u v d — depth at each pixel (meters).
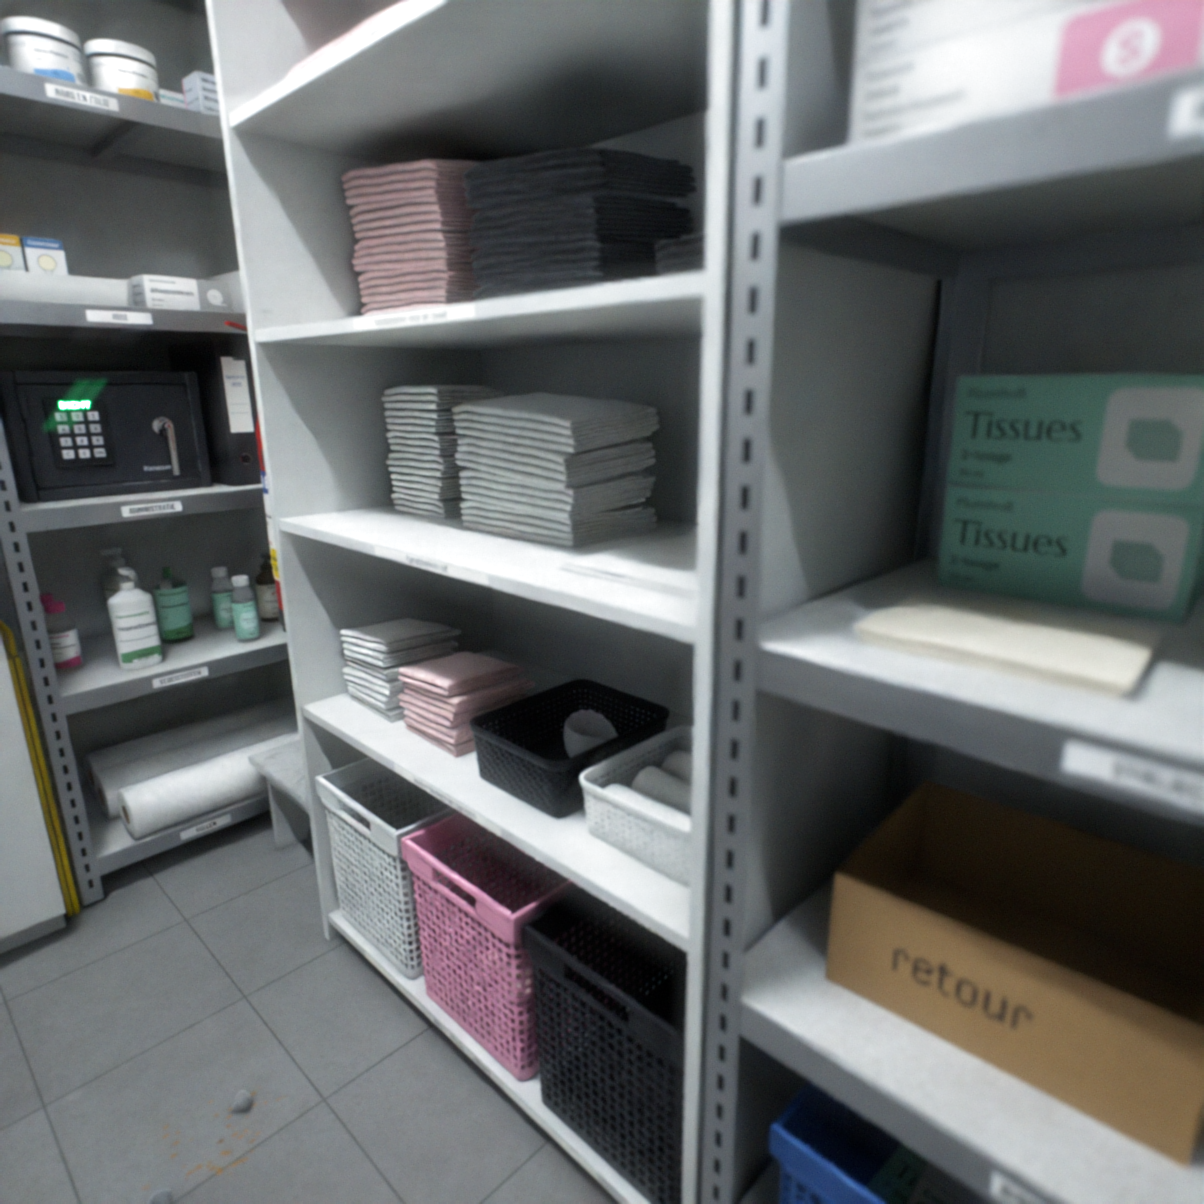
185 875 1.723
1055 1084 0.644
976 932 0.663
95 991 1.392
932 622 0.664
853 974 0.757
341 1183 1.053
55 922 1.546
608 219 0.898
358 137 1.178
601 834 0.958
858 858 0.783
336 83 0.969
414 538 1.116
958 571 0.818
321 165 1.236
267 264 1.204
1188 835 0.853
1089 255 0.803
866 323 0.786
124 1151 1.099
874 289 0.785
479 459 1.128
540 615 1.553
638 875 0.897
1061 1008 0.627
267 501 1.380
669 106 1.057
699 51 0.884
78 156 1.691
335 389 1.320
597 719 1.200
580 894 1.094
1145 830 0.882
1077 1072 0.629
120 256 1.786
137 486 1.623
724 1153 0.815
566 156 0.896
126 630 1.624
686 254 0.836
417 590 1.514
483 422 1.103
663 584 0.818
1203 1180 0.580
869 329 0.793
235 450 1.722
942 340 0.899
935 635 0.625
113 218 1.763
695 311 0.761
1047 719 0.508
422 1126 1.133
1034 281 0.849
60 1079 1.215
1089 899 0.820
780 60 0.538
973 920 0.854
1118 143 0.420
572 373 1.355
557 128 1.143
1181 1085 0.579
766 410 0.601
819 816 0.924
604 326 0.942
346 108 1.056
